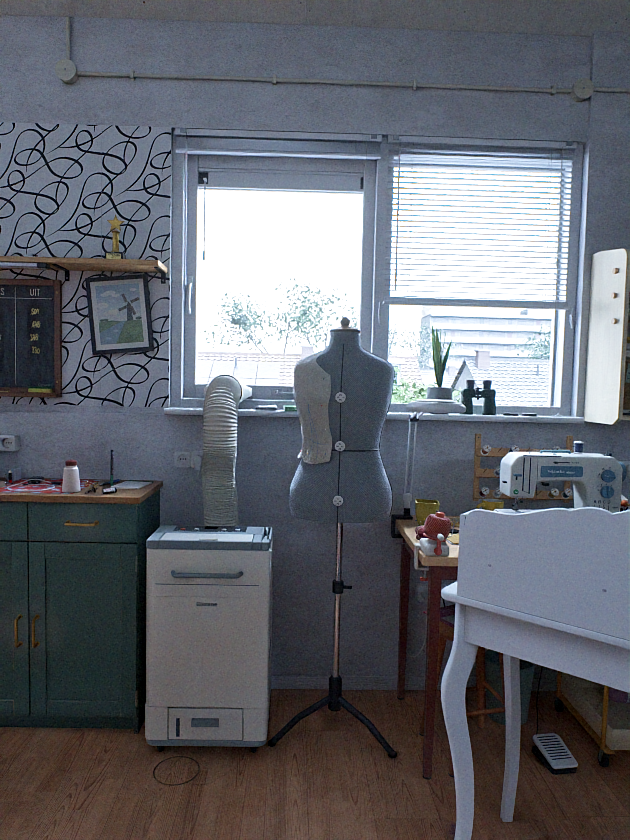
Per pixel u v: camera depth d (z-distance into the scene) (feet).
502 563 4.361
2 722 7.027
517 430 7.954
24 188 7.667
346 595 8.048
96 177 7.678
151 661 6.408
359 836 5.453
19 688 6.837
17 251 7.716
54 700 6.875
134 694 6.873
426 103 7.719
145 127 7.652
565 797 6.034
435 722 7.358
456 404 6.032
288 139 7.751
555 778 6.330
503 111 7.748
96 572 6.796
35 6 7.431
